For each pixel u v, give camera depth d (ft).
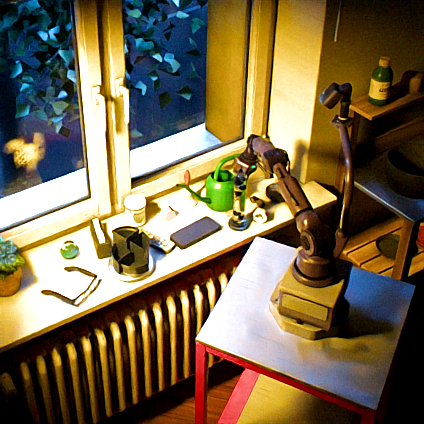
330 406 8.978
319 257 7.128
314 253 7.089
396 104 8.992
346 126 8.029
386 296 7.825
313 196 9.419
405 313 7.613
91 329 8.559
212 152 9.751
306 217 7.174
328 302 7.093
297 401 9.074
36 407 8.577
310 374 7.093
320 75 8.771
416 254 10.034
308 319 7.349
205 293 9.280
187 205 9.447
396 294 7.836
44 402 8.655
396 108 8.965
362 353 7.244
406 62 9.410
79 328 8.527
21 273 8.406
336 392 6.903
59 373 8.461
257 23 8.911
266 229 8.987
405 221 8.903
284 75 9.307
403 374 10.215
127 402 9.608
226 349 7.427
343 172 9.641
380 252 10.046
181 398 10.202
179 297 9.070
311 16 8.505
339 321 7.414
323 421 8.818
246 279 8.207
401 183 9.006
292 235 10.113
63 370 8.524
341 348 7.315
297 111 9.304
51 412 8.736
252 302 7.917
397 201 9.050
